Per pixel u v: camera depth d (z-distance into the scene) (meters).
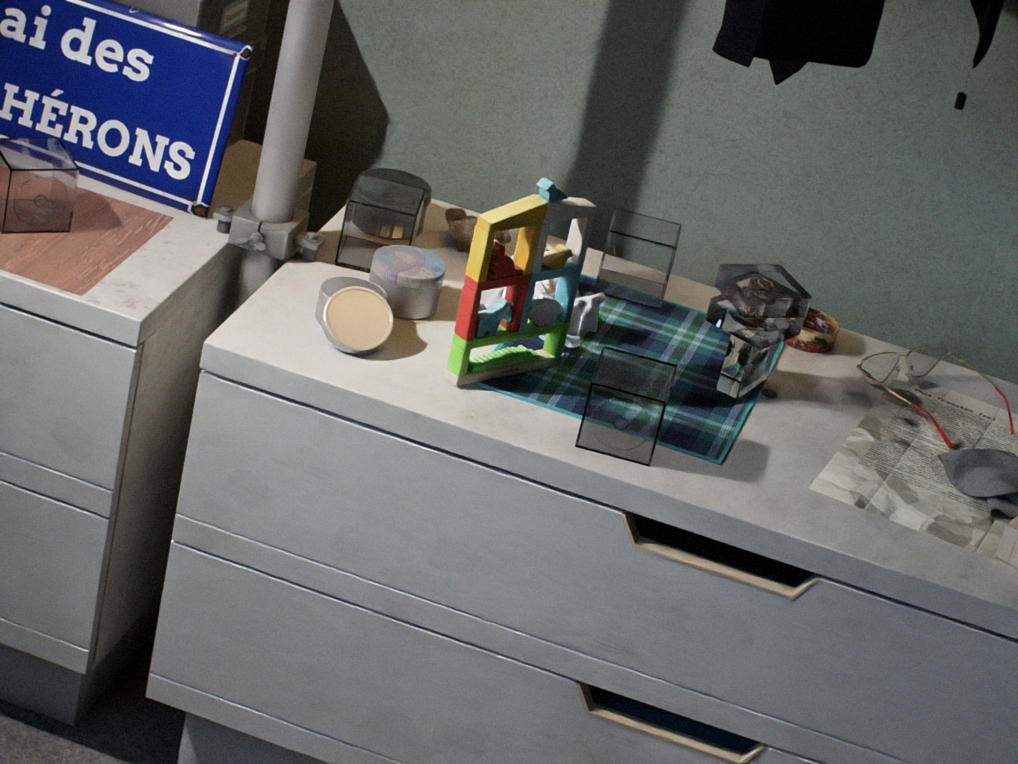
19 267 2.745
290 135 2.827
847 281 3.056
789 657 2.638
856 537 2.605
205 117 2.909
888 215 3.010
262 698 2.845
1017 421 2.906
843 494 2.677
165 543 3.036
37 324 2.738
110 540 2.838
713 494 2.623
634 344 2.874
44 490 2.820
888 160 2.983
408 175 3.027
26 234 2.815
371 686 2.798
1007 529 2.606
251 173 3.069
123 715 3.061
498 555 2.688
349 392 2.661
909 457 2.777
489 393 2.713
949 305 3.032
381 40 3.104
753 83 2.994
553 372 2.778
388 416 2.659
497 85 3.085
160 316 2.753
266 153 2.845
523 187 3.127
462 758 2.801
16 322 2.745
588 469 2.618
